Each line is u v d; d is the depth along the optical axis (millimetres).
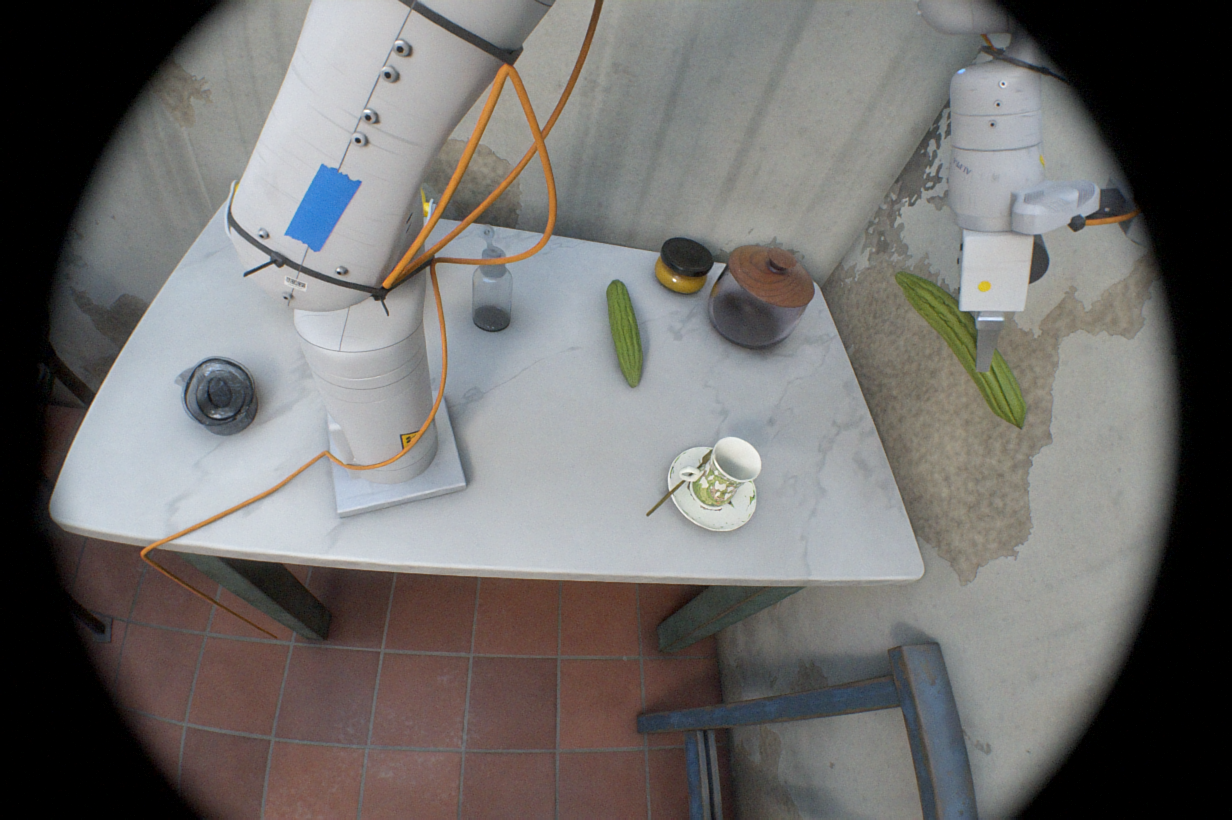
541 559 495
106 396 481
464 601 1163
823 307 842
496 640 1130
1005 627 502
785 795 853
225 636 997
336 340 331
